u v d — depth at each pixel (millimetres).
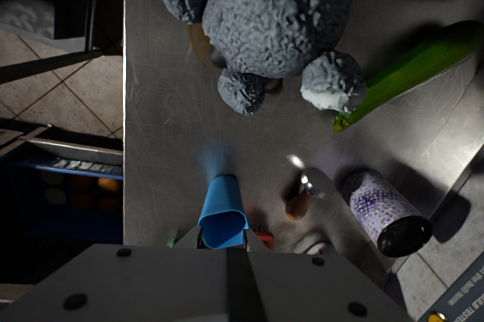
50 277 89
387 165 422
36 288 82
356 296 93
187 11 255
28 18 807
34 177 1116
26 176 1067
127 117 343
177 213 431
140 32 295
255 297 76
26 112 1187
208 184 408
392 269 450
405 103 370
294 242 493
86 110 1208
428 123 390
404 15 312
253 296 77
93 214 1262
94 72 1130
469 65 351
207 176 400
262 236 428
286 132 375
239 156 388
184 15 259
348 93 161
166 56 310
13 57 1072
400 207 334
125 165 378
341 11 146
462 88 367
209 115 352
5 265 1142
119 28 1056
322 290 95
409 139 401
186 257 114
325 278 105
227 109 350
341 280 104
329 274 109
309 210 456
